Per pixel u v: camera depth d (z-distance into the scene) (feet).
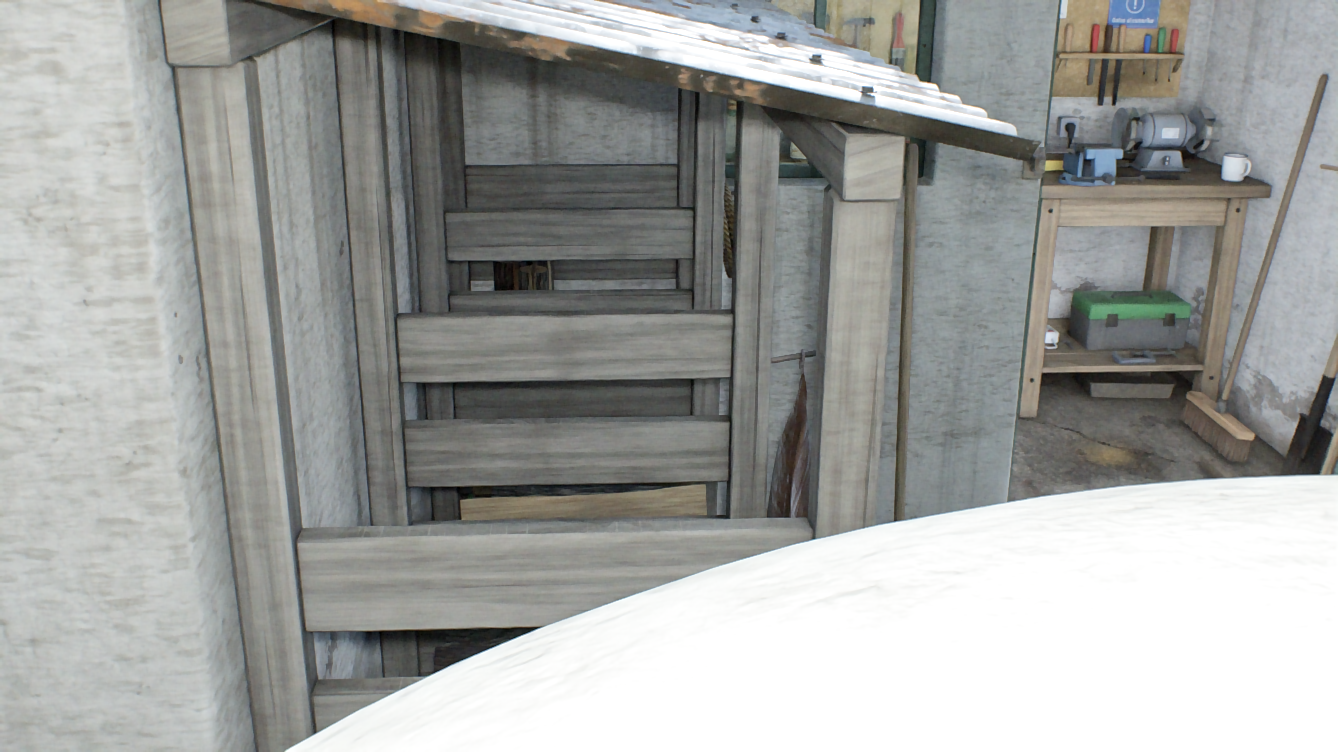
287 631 3.564
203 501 3.399
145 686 3.412
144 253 3.029
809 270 9.475
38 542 3.254
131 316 3.072
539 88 8.897
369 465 5.599
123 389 3.132
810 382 9.777
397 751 1.076
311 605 3.585
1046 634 0.890
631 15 4.077
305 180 4.774
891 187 3.179
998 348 9.782
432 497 7.889
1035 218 9.457
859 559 1.236
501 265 8.301
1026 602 0.960
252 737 3.855
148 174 3.006
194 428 3.334
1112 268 17.257
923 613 0.991
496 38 2.941
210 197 3.144
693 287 7.607
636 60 2.954
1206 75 16.369
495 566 3.581
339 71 5.027
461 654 5.264
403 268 7.189
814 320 9.612
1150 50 16.216
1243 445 14.386
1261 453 14.736
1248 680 0.764
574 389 7.748
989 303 9.654
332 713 3.708
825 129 3.400
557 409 7.785
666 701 0.948
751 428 5.656
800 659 0.958
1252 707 0.732
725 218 8.527
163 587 3.317
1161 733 0.725
